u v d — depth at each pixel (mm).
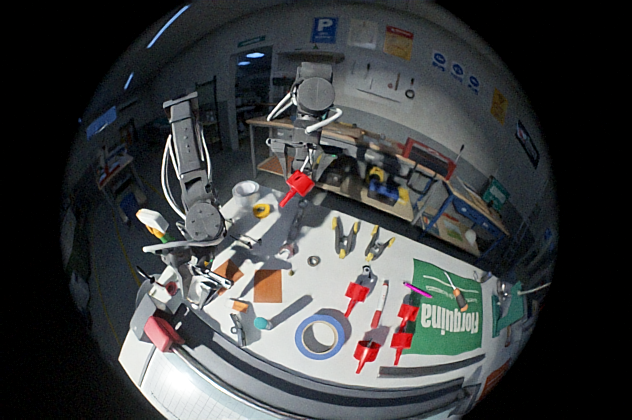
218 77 1750
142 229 1294
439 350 229
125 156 1116
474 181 1393
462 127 1080
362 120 1722
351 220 569
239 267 395
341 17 682
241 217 521
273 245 460
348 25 771
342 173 1892
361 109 1623
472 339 209
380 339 288
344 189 1962
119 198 1372
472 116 880
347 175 2230
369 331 306
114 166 745
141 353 112
